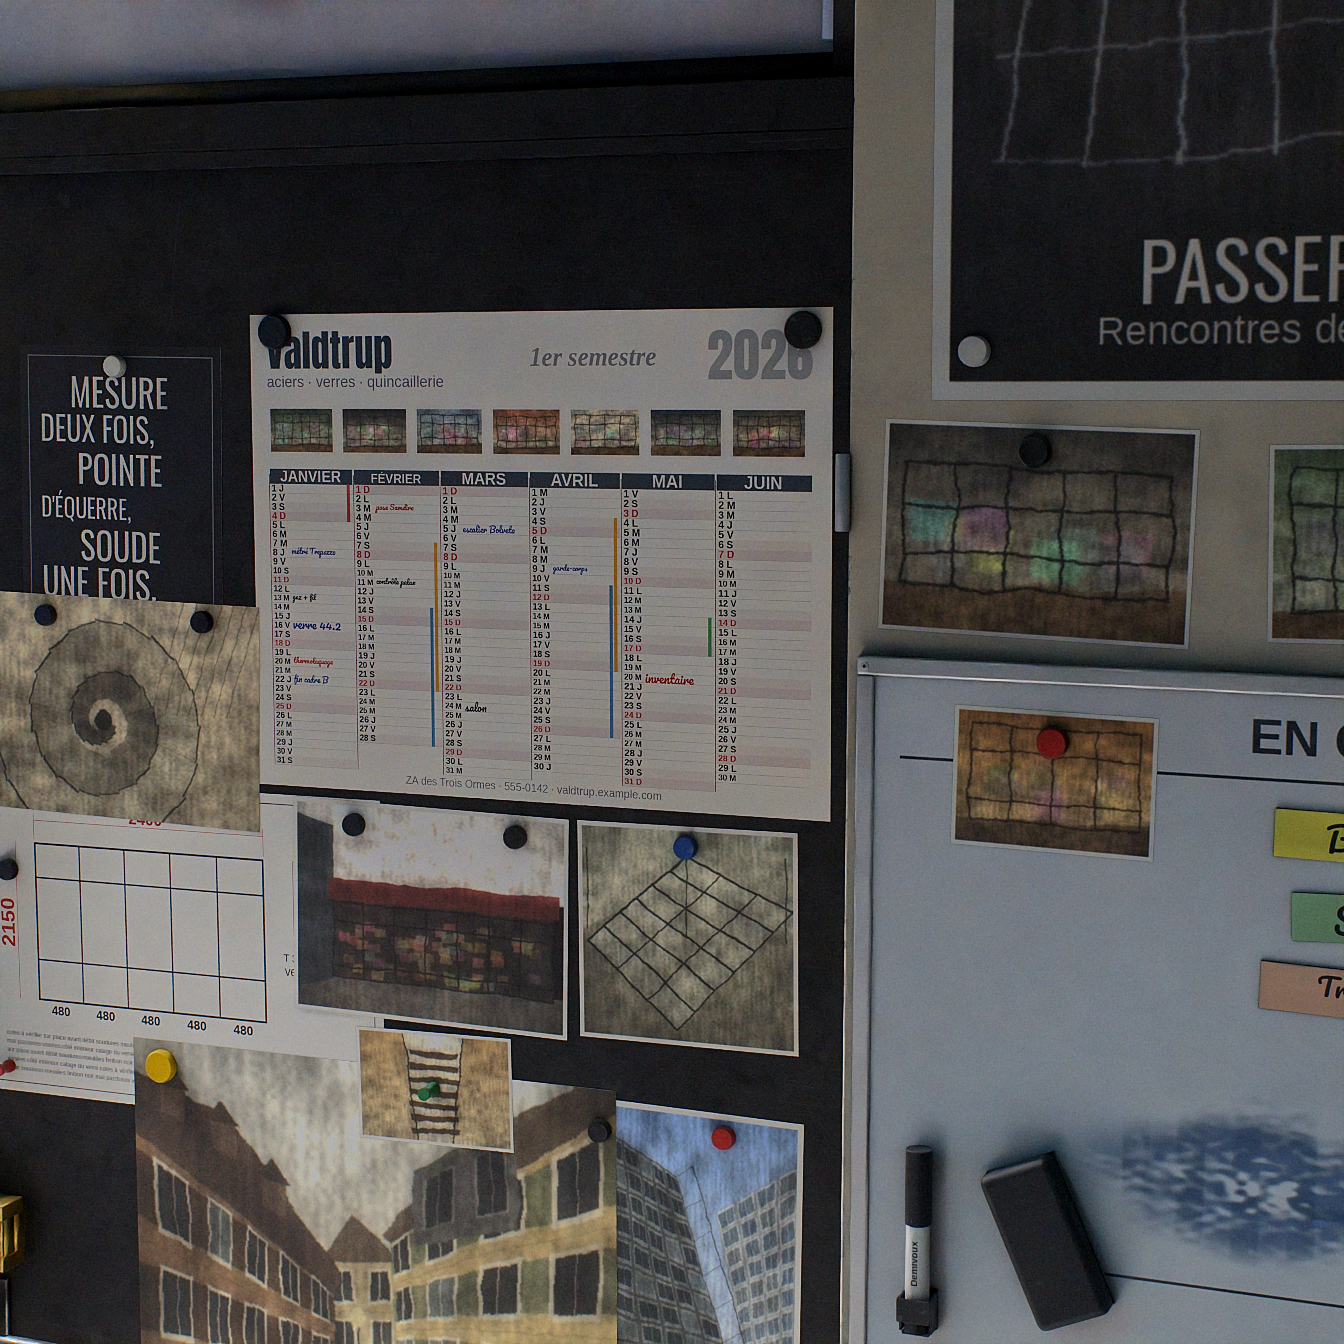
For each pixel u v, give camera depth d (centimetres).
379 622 214.2
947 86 156.0
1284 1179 154.6
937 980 161.7
